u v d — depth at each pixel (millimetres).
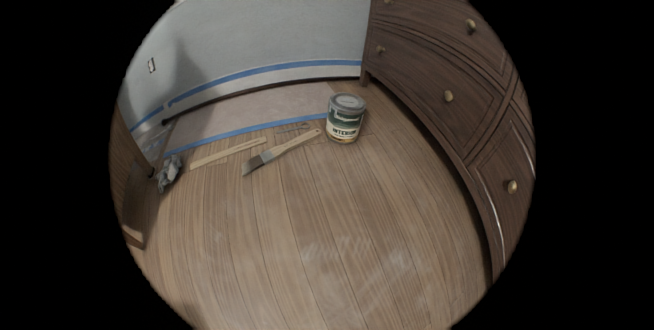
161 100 496
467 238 291
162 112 543
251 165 424
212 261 251
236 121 555
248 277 249
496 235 151
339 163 459
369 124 577
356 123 447
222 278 230
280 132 521
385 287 247
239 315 170
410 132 572
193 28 323
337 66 785
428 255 286
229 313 165
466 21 105
